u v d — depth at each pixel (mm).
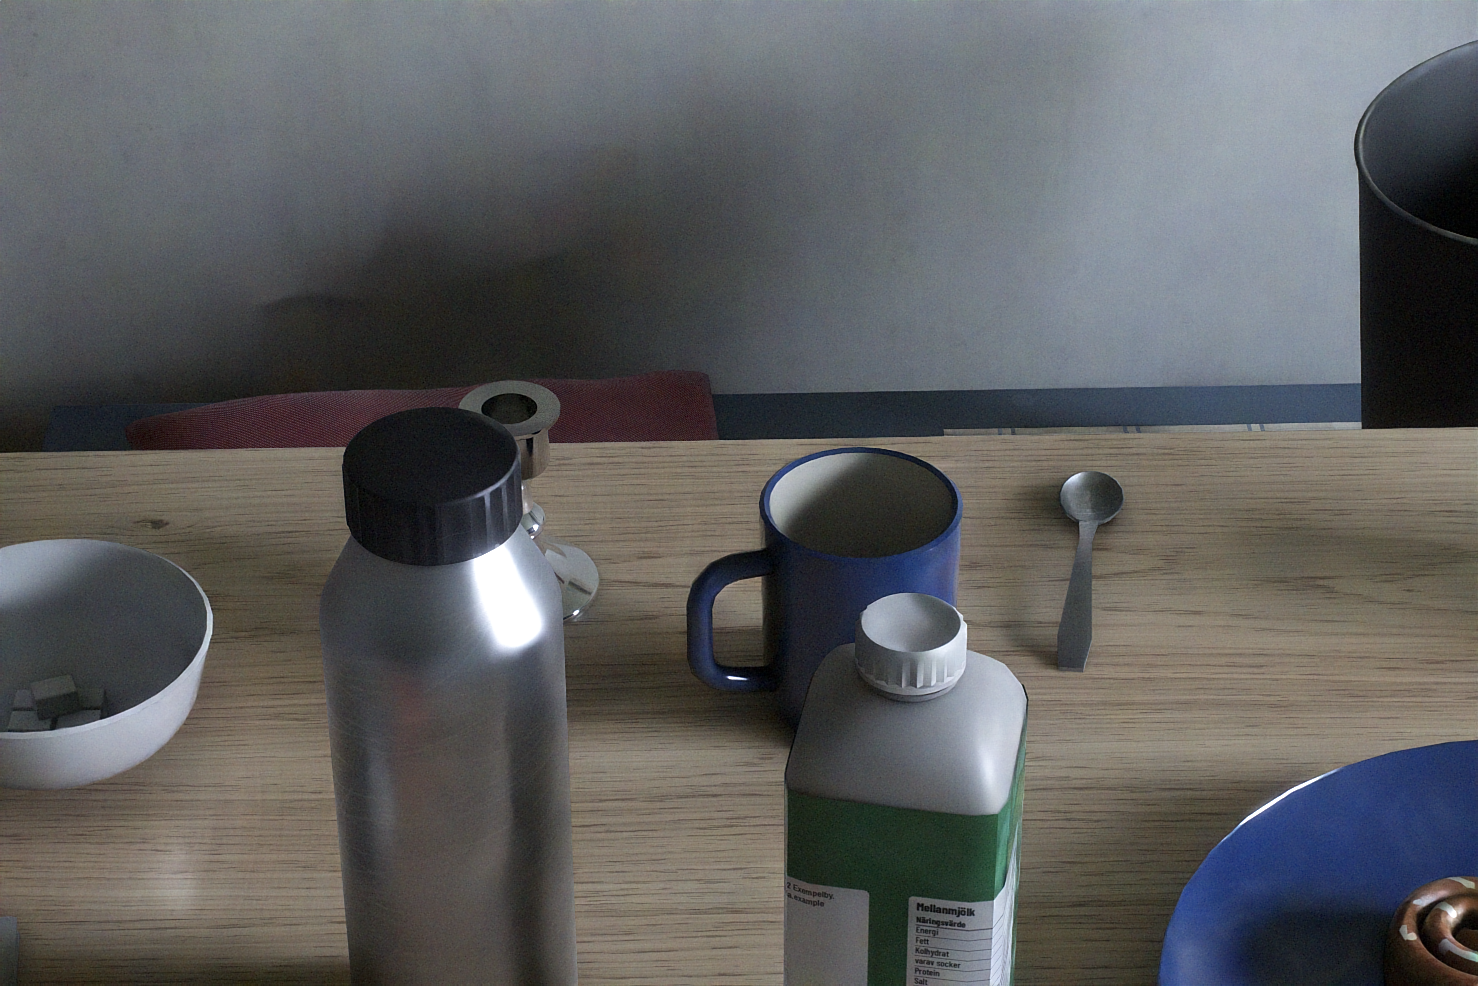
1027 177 2180
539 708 1169
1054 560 1530
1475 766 1382
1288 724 1437
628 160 2166
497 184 2174
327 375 2249
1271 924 1315
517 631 1148
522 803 1183
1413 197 1916
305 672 1468
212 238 2190
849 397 2164
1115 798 1399
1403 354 1813
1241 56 2136
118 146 2152
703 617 1393
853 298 2226
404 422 1155
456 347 2240
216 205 2177
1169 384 2268
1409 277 1775
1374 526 1550
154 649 1448
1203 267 2220
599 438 2013
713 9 2110
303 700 1453
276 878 1362
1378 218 1780
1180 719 1440
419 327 2231
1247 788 1404
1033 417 2145
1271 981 1294
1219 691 1455
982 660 1133
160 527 1553
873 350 2248
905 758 1101
